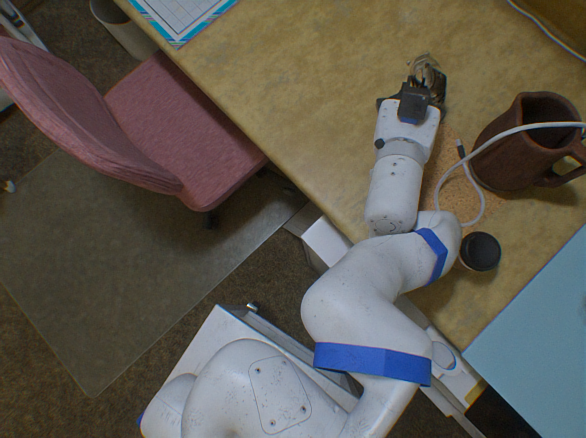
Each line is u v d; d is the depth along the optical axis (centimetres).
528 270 76.2
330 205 80.3
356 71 86.5
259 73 87.2
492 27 87.6
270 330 123.9
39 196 159.5
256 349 40.2
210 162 115.5
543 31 86.9
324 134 83.6
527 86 84.3
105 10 156.5
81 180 160.4
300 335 144.5
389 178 59.3
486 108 83.6
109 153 78.8
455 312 75.0
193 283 149.9
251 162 116.2
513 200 79.2
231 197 156.6
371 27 88.7
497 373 71.9
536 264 76.4
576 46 85.6
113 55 172.1
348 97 85.2
